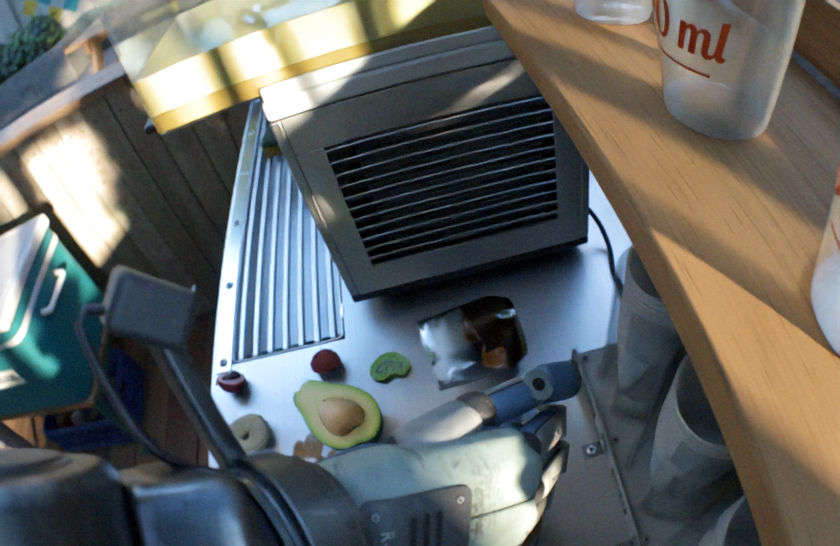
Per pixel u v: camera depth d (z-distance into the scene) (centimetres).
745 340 15.2
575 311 61.9
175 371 13.6
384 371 61.2
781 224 17.8
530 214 67.2
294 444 57.6
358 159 51.0
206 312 191.2
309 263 84.4
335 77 44.0
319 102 45.3
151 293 12.9
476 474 17.3
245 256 81.0
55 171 131.4
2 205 133.5
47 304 120.3
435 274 65.0
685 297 16.9
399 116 47.9
